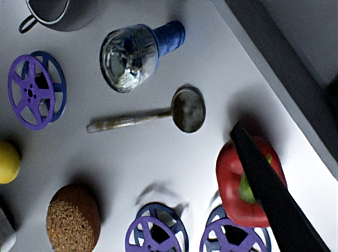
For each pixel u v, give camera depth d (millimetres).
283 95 278
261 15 345
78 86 495
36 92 488
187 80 427
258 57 280
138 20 438
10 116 562
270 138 399
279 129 393
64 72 500
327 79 360
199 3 403
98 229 497
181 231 469
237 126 108
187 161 448
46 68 509
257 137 365
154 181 474
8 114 563
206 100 422
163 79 439
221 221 408
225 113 415
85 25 450
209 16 401
